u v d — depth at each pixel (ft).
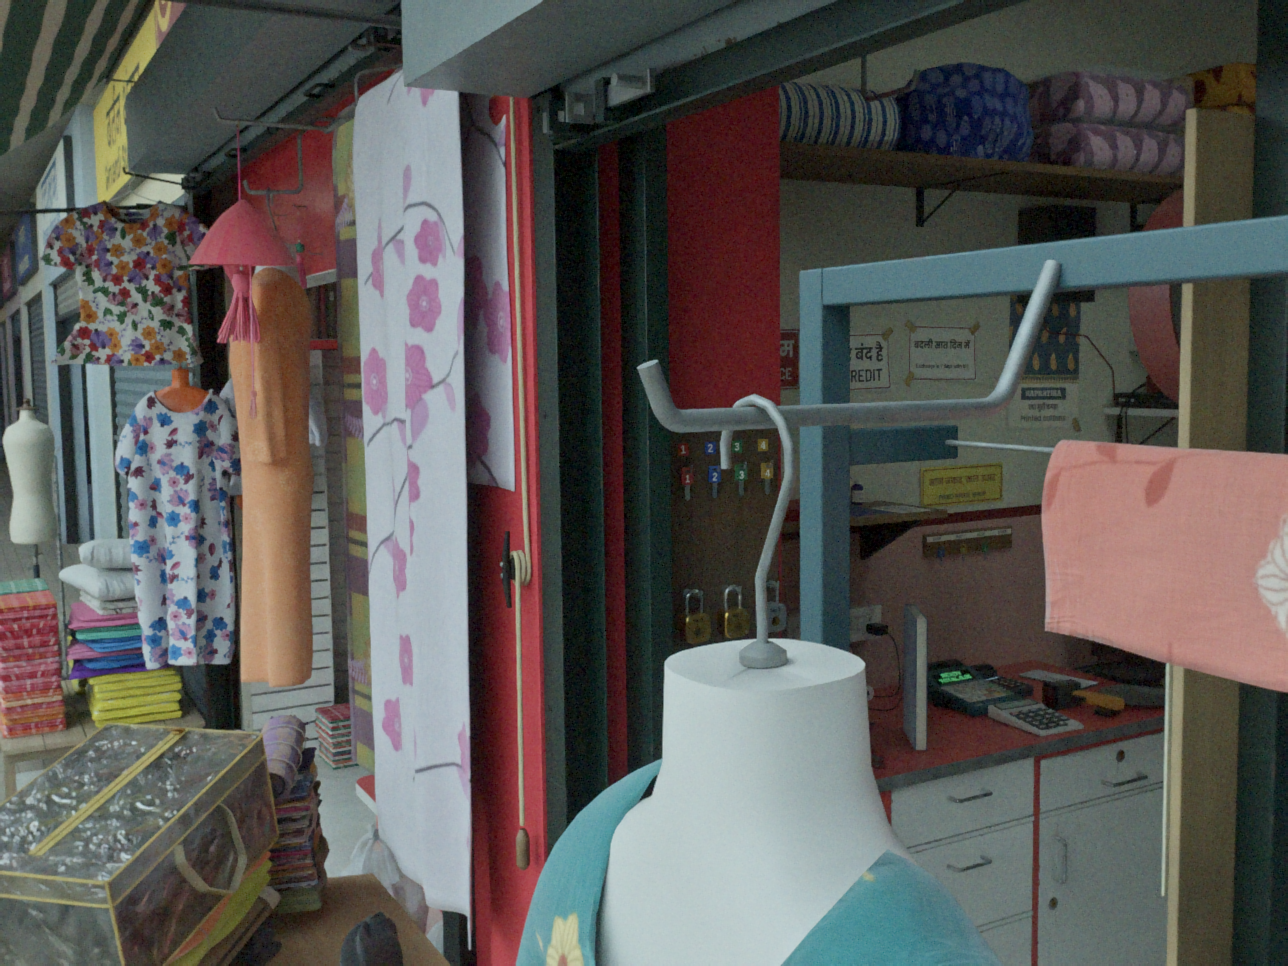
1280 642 2.146
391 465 7.507
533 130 6.104
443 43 5.317
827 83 10.237
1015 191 11.074
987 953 1.640
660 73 5.214
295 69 10.740
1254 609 2.194
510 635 6.638
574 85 5.916
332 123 8.387
